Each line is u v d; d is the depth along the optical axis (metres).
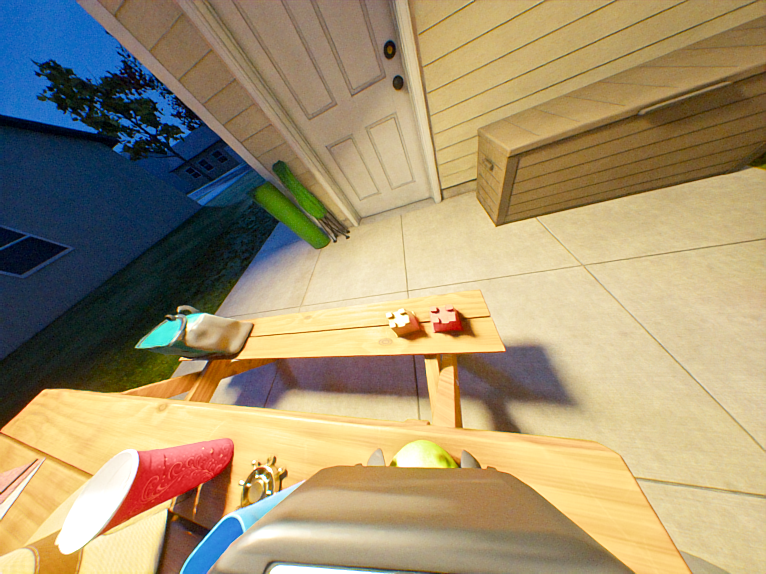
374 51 0.981
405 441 0.200
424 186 1.689
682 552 0.418
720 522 0.437
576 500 0.142
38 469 0.386
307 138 1.345
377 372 0.946
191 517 0.229
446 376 0.481
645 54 0.916
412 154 1.441
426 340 0.544
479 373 0.787
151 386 0.730
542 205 1.109
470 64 0.947
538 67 0.958
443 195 1.666
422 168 1.540
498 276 1.034
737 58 0.645
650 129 0.761
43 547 0.223
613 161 0.877
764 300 0.626
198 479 0.221
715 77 0.626
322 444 0.227
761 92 0.659
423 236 1.488
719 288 0.684
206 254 3.453
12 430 0.530
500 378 0.751
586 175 0.938
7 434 0.527
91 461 0.347
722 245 0.765
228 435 0.279
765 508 0.429
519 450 0.167
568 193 1.034
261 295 1.826
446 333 0.536
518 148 0.819
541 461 0.159
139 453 0.198
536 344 0.778
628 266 0.834
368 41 0.950
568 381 0.675
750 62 0.609
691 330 0.644
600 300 0.793
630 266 0.831
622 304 0.762
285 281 1.826
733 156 0.854
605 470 0.145
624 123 0.743
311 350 0.674
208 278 2.626
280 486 0.216
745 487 0.451
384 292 1.266
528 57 0.926
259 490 0.211
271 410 0.306
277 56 0.996
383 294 1.268
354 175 1.599
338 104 1.173
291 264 2.000
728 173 0.924
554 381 0.689
